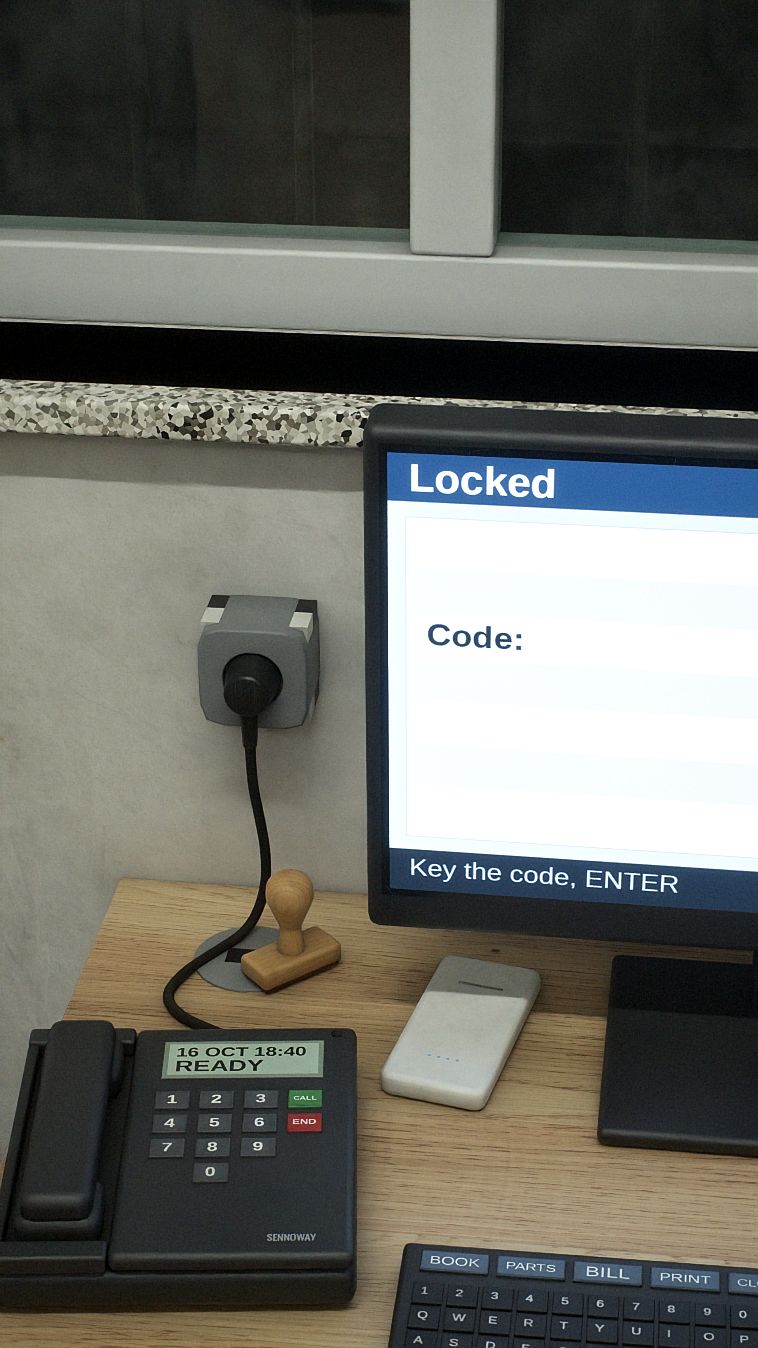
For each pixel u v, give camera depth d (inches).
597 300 63.02
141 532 63.07
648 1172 56.74
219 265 63.95
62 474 62.59
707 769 56.32
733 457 52.68
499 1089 59.53
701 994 62.14
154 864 67.86
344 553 62.57
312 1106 56.25
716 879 57.68
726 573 53.95
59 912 69.06
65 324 65.09
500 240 64.19
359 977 63.73
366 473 54.10
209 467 61.94
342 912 66.42
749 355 62.67
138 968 64.16
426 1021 60.93
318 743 65.32
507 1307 51.79
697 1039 60.47
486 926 59.22
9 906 69.20
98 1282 52.21
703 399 60.01
